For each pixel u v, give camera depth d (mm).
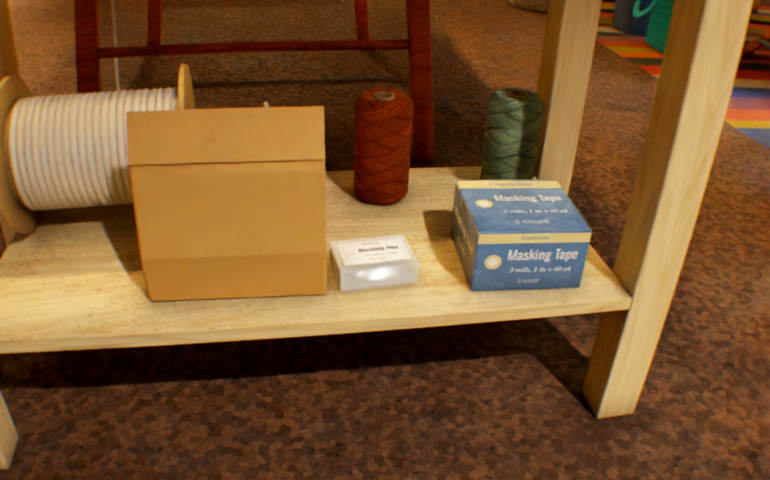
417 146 1516
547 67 949
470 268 749
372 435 820
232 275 696
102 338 653
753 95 2186
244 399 861
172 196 646
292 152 649
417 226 872
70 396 841
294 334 693
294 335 694
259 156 645
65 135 730
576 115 968
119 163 750
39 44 2367
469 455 798
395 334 994
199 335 672
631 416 862
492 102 890
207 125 635
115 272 749
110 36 2461
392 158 873
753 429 841
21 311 676
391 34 2574
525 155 905
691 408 876
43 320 665
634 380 829
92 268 753
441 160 1546
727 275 1173
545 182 824
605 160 1598
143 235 658
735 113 1993
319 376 908
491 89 2027
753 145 1760
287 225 677
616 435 832
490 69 2216
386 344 973
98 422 806
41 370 879
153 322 675
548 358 960
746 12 591
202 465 762
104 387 861
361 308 715
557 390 902
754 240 1292
